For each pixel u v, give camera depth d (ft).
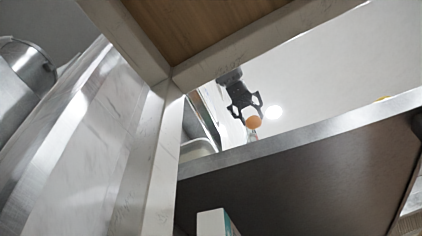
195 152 1.789
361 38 9.053
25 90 1.532
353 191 1.787
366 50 9.405
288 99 10.943
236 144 7.192
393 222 2.269
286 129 12.214
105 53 1.894
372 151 1.467
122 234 0.490
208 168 1.497
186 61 1.027
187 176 1.517
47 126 1.201
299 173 1.574
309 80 10.302
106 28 0.835
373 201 1.936
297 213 1.961
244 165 1.489
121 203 0.567
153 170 0.607
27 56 1.830
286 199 1.792
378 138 1.387
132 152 0.712
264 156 1.400
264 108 11.236
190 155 1.792
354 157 1.496
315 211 1.961
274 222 2.049
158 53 0.994
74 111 1.344
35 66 1.869
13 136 1.276
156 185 0.592
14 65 1.706
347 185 1.719
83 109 1.425
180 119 0.896
